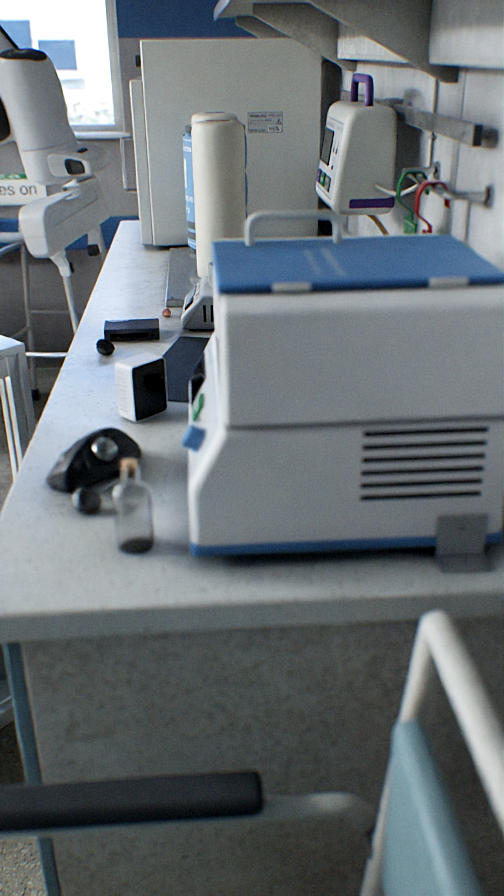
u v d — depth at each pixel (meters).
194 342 1.502
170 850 0.958
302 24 1.858
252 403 0.773
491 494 0.833
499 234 1.043
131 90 2.055
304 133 2.120
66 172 1.258
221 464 0.798
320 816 0.791
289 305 0.749
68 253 3.482
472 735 0.565
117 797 0.769
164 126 2.091
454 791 0.949
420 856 0.606
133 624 0.797
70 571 0.846
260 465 0.801
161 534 0.908
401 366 0.768
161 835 0.947
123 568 0.849
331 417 0.785
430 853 0.579
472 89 1.124
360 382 0.772
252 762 0.910
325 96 2.361
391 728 0.903
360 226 1.922
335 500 0.824
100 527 0.924
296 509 0.825
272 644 0.844
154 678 0.852
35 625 0.790
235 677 0.859
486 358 0.770
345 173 1.389
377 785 0.937
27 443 1.570
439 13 1.106
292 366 0.760
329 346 0.755
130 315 1.676
